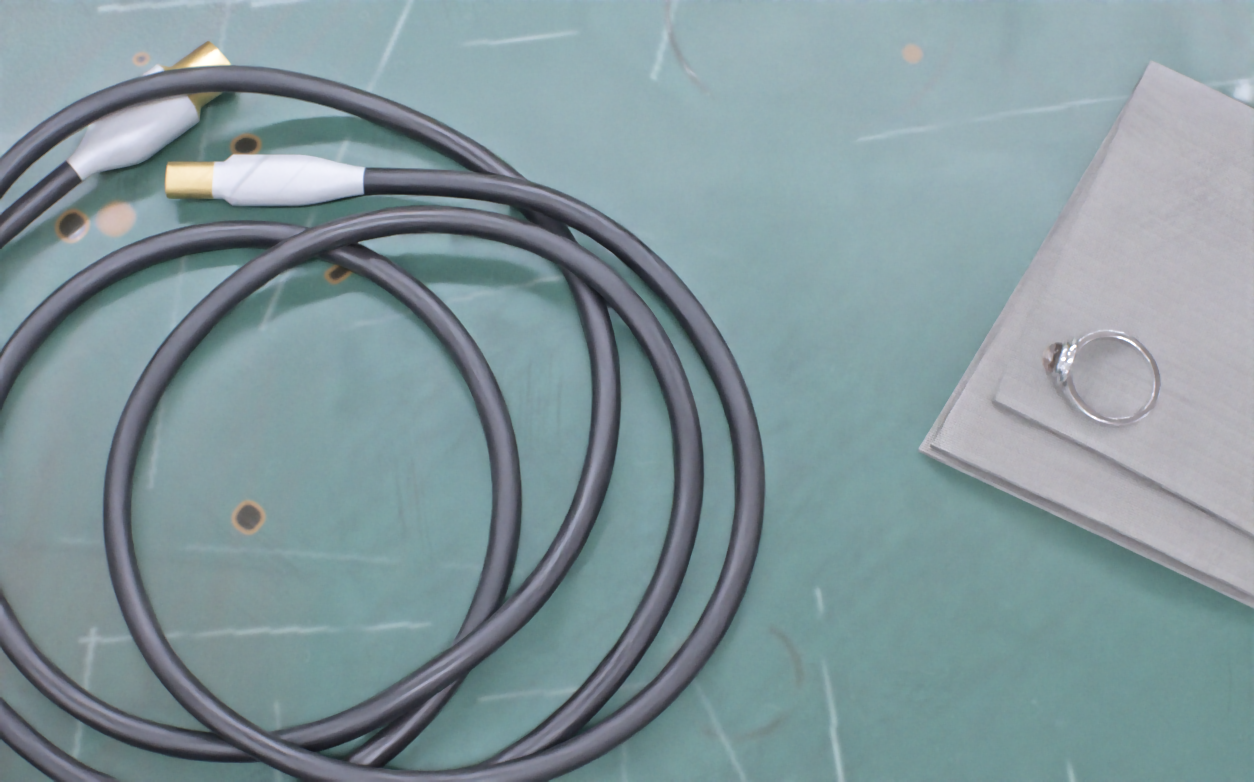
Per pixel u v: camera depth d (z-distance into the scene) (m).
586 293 0.473
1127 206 0.477
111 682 0.448
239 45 0.504
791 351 0.474
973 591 0.454
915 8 0.506
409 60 0.502
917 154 0.492
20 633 0.446
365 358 0.474
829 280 0.481
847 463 0.465
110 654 0.450
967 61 0.501
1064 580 0.455
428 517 0.461
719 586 0.449
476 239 0.485
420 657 0.450
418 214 0.473
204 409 0.470
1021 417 0.462
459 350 0.468
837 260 0.482
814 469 0.464
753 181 0.490
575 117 0.496
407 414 0.469
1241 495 0.451
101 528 0.460
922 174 0.490
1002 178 0.490
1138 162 0.481
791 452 0.466
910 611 0.453
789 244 0.484
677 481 0.458
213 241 0.479
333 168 0.482
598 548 0.458
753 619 0.452
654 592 0.448
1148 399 0.459
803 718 0.444
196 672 0.448
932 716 0.444
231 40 0.504
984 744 0.442
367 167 0.483
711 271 0.482
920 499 0.462
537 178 0.490
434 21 0.506
